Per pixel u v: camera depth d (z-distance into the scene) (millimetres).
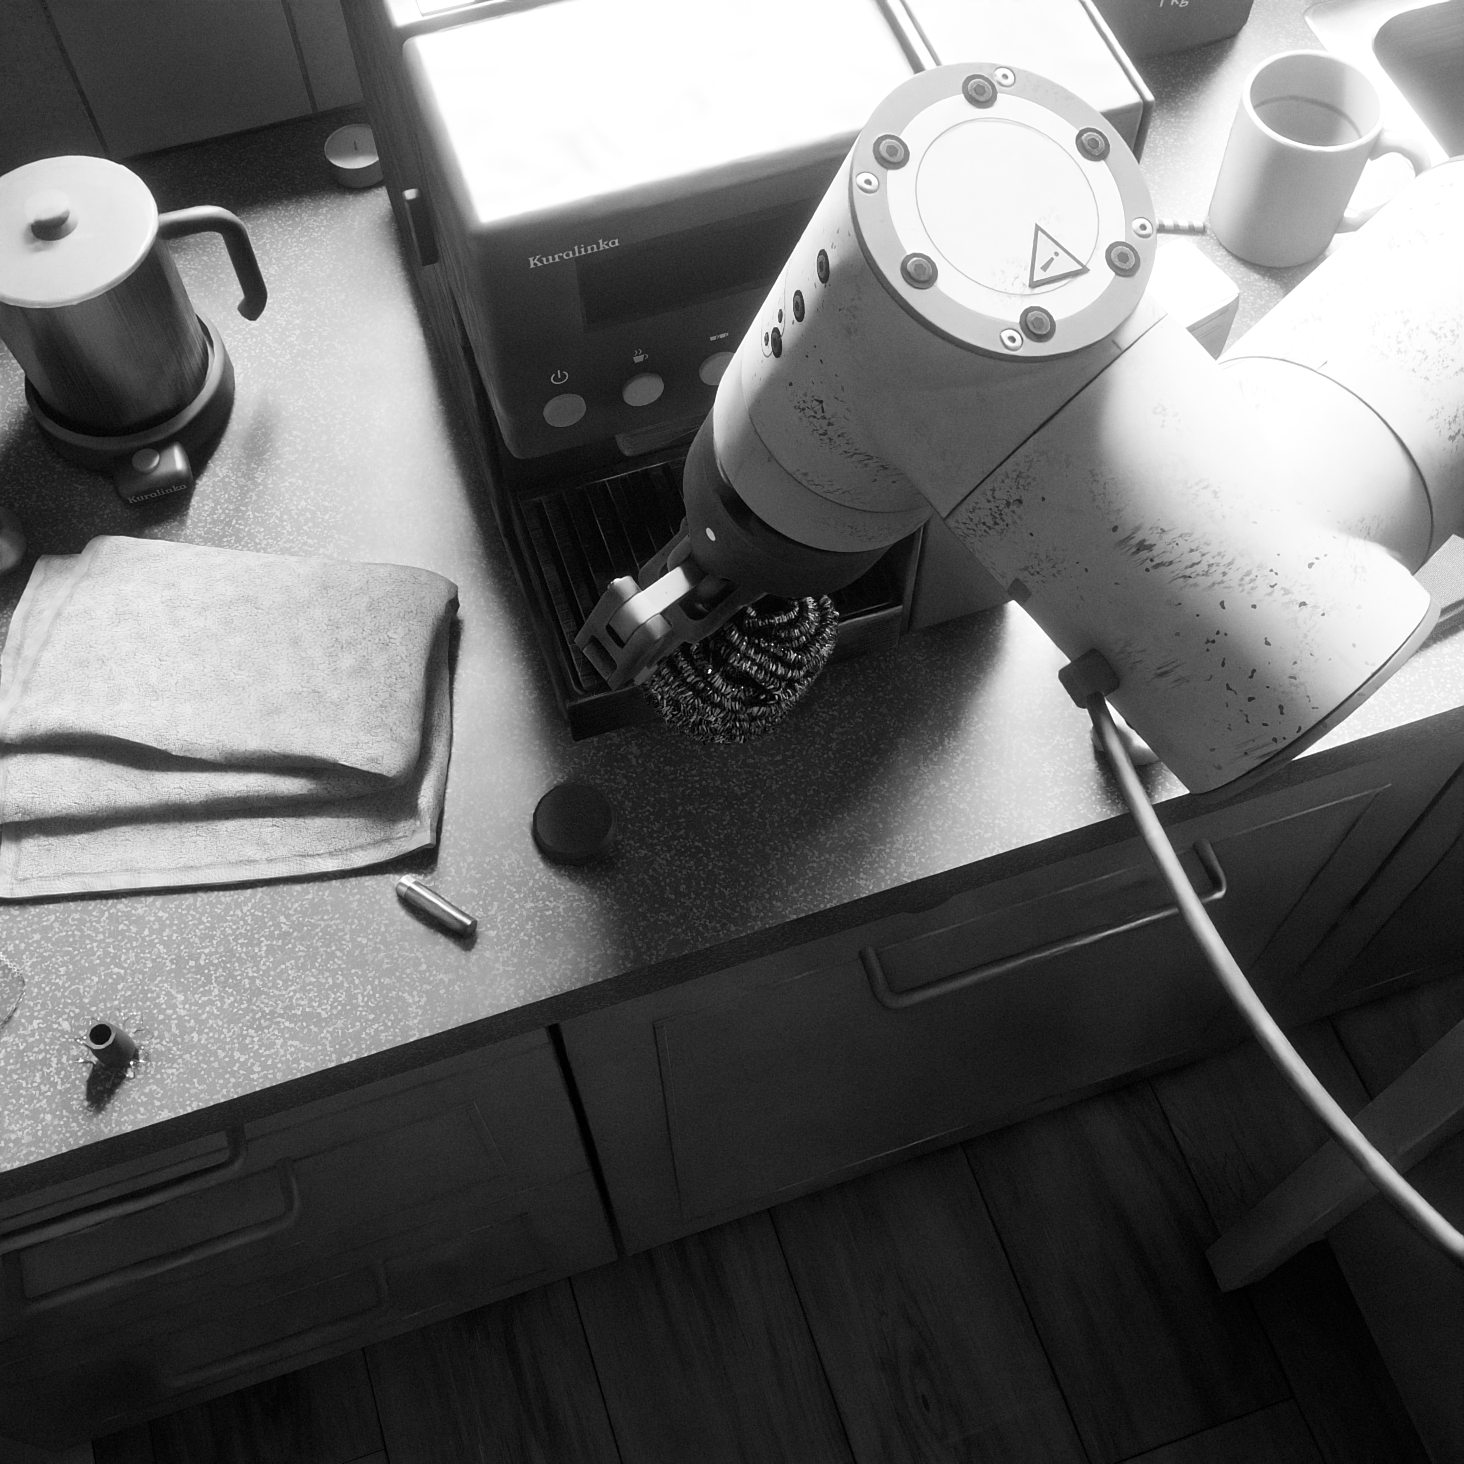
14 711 870
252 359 1013
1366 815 1133
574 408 681
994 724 893
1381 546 438
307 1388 1605
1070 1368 1606
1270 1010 1541
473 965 835
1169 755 453
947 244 414
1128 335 428
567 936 841
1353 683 421
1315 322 457
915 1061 1296
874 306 418
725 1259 1656
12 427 991
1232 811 1045
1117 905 1130
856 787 877
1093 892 1091
